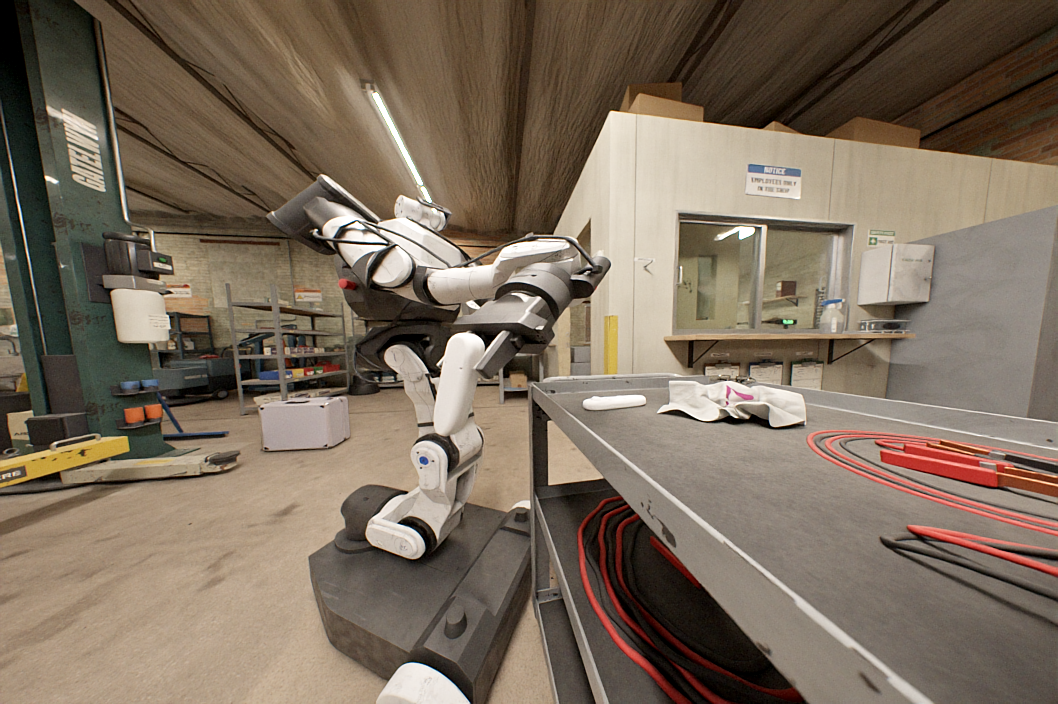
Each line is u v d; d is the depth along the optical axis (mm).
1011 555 121
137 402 1632
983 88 2021
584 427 269
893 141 1761
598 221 1454
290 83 1864
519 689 548
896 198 1539
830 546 144
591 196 1552
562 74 1985
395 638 536
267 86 1944
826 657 79
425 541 680
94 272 1469
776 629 92
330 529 1033
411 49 1812
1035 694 83
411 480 1402
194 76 1873
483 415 2680
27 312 1392
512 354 246
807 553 140
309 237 479
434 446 621
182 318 4200
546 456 612
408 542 667
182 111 2250
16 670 589
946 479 213
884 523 162
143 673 581
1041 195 1697
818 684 81
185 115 2288
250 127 2449
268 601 743
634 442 299
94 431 1477
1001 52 1891
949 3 1604
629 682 277
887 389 1639
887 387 1639
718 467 237
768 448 278
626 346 1376
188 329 4223
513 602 619
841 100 2229
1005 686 85
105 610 722
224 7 1427
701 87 2114
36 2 1311
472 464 734
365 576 681
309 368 3320
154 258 1530
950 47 1831
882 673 68
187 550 933
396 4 1572
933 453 241
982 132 2031
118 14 1617
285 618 696
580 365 2841
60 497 1273
